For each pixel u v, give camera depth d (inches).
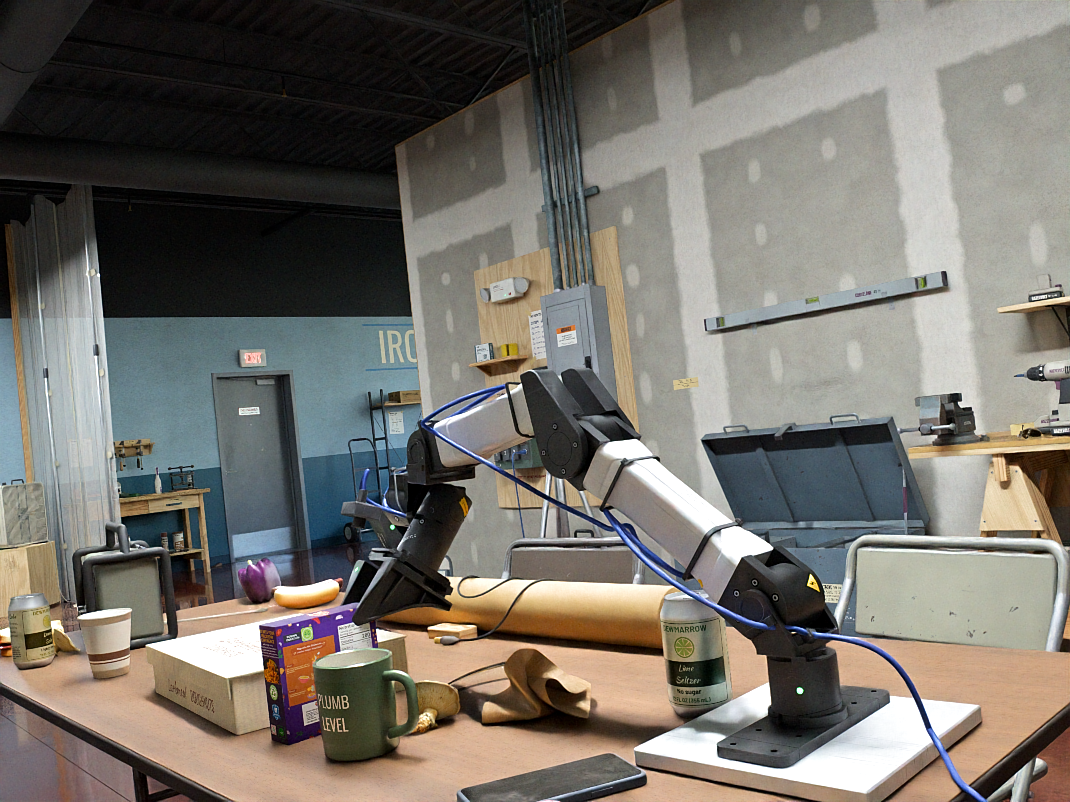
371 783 34.81
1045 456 128.37
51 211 381.43
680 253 189.39
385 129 372.55
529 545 96.19
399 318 489.31
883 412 159.40
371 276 480.48
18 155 256.92
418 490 48.64
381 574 43.80
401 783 34.50
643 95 193.78
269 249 444.66
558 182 209.83
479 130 233.01
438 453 45.75
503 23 288.16
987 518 122.59
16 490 321.09
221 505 417.99
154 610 68.16
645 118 193.79
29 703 54.15
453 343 245.92
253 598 84.04
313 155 399.10
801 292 169.65
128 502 371.38
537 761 35.36
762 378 176.95
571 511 39.68
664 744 33.77
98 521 382.91
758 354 177.27
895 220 155.60
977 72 143.89
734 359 181.37
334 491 455.53
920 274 153.05
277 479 445.18
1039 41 136.77
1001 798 54.67
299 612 76.25
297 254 454.11
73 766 137.85
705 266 185.04
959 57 145.77
